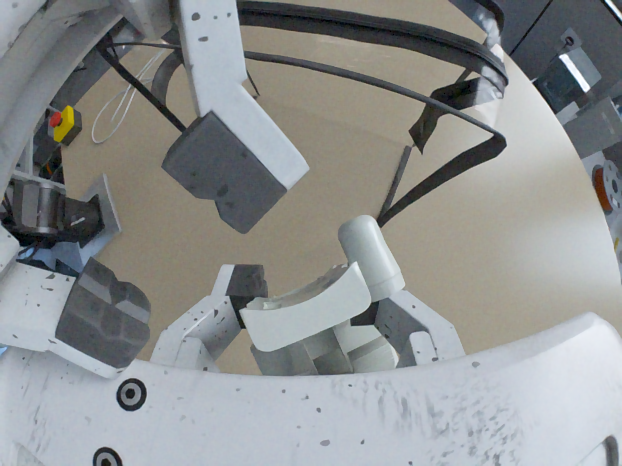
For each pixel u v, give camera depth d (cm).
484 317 33.0
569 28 40.1
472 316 33.3
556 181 33.4
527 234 33.4
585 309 29.7
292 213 37.6
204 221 38.8
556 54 55.1
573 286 30.9
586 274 30.6
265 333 5.1
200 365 5.7
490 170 35.2
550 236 32.7
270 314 5.1
